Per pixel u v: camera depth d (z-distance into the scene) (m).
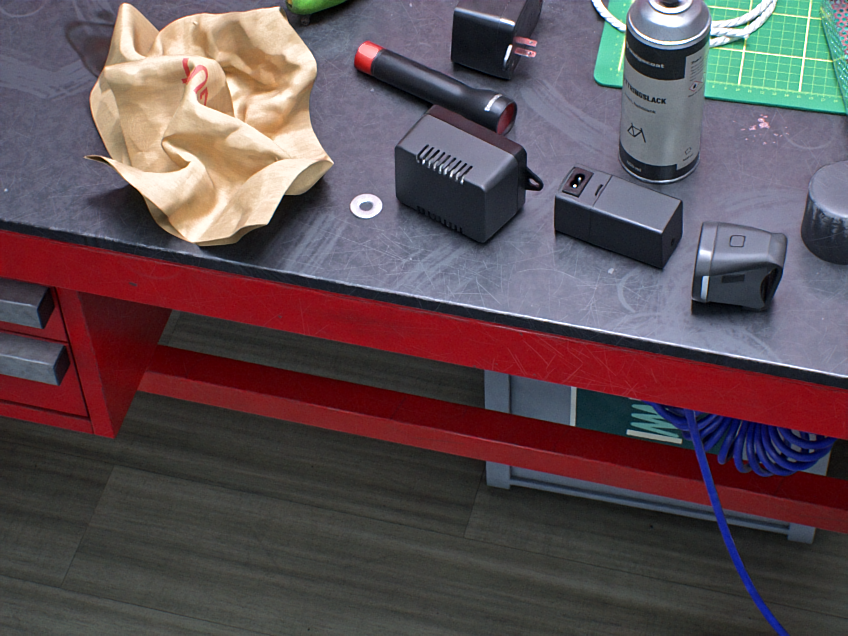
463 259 1.628
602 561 2.502
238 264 1.635
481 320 1.609
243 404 2.227
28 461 2.629
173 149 1.640
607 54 1.764
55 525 2.565
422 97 1.729
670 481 2.122
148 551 2.535
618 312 1.588
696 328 1.575
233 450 2.628
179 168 1.673
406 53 1.780
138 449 2.634
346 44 1.790
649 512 2.544
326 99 1.747
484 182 1.589
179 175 1.619
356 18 1.810
